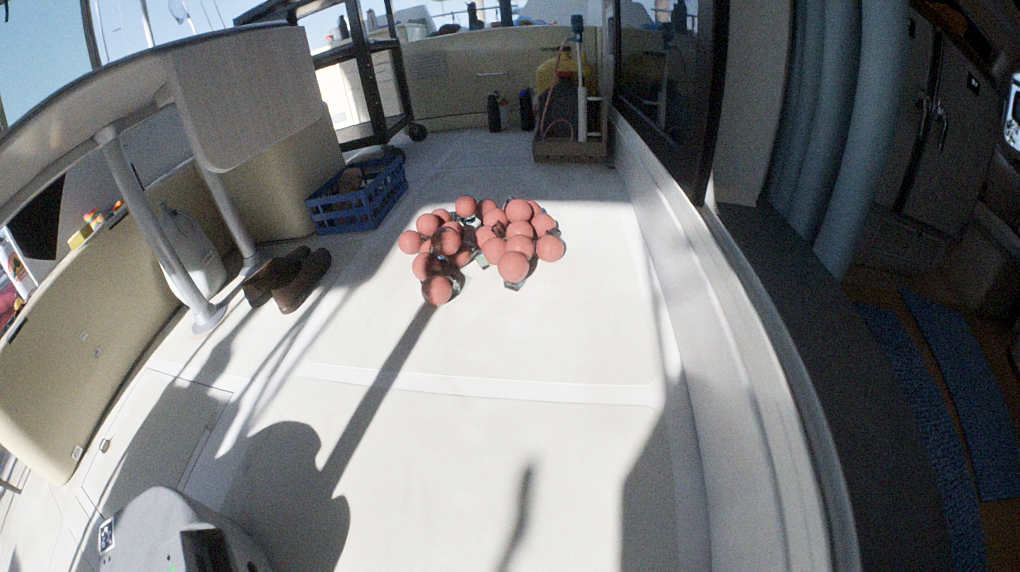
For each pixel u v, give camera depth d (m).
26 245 0.300
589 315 0.708
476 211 0.954
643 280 0.775
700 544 0.371
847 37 0.228
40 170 0.212
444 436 0.545
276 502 0.466
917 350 0.463
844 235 0.386
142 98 0.384
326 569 0.391
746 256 0.469
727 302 0.425
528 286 0.793
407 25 1.860
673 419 0.519
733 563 0.290
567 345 0.657
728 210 0.582
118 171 0.449
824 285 0.404
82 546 0.303
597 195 1.115
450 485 0.485
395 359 0.674
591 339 0.661
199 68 0.324
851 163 0.323
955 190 0.328
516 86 1.792
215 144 0.418
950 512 0.187
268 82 0.494
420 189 1.301
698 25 0.376
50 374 0.407
